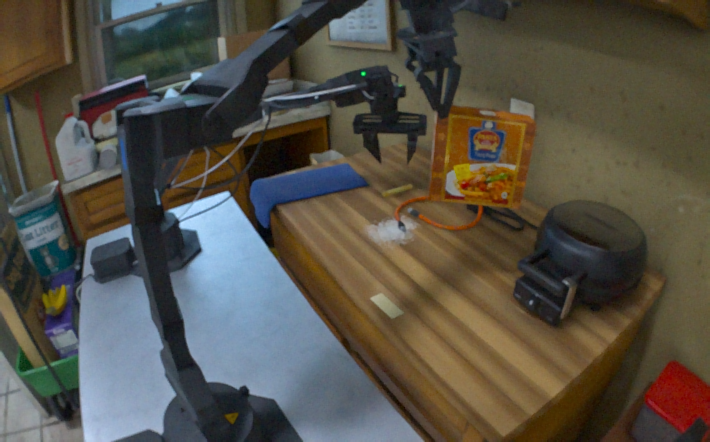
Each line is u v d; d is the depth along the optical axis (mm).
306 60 1751
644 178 620
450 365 521
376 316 631
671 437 500
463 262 719
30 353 1066
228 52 1665
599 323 550
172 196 1520
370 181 1033
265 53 318
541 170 858
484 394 472
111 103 1424
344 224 856
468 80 962
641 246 533
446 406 548
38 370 1025
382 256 750
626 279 521
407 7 425
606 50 594
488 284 661
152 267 314
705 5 344
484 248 752
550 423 584
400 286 673
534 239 767
